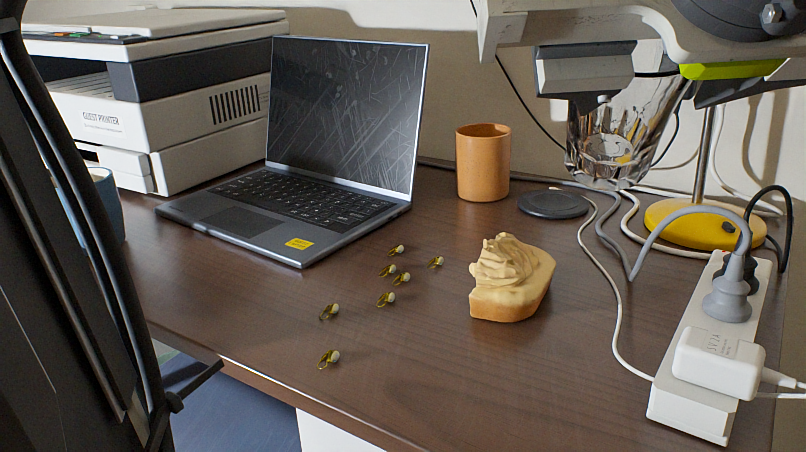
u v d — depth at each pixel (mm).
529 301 541
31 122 163
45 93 159
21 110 161
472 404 455
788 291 803
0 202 143
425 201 838
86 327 165
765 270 562
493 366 496
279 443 787
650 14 215
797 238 773
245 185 889
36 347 143
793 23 177
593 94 260
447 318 564
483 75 935
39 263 155
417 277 639
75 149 167
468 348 520
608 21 222
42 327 148
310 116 898
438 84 986
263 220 767
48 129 161
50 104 160
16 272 142
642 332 532
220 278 654
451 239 722
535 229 739
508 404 453
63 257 159
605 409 444
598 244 694
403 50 781
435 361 505
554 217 759
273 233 729
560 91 251
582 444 414
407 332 546
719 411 396
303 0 1078
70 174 168
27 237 152
